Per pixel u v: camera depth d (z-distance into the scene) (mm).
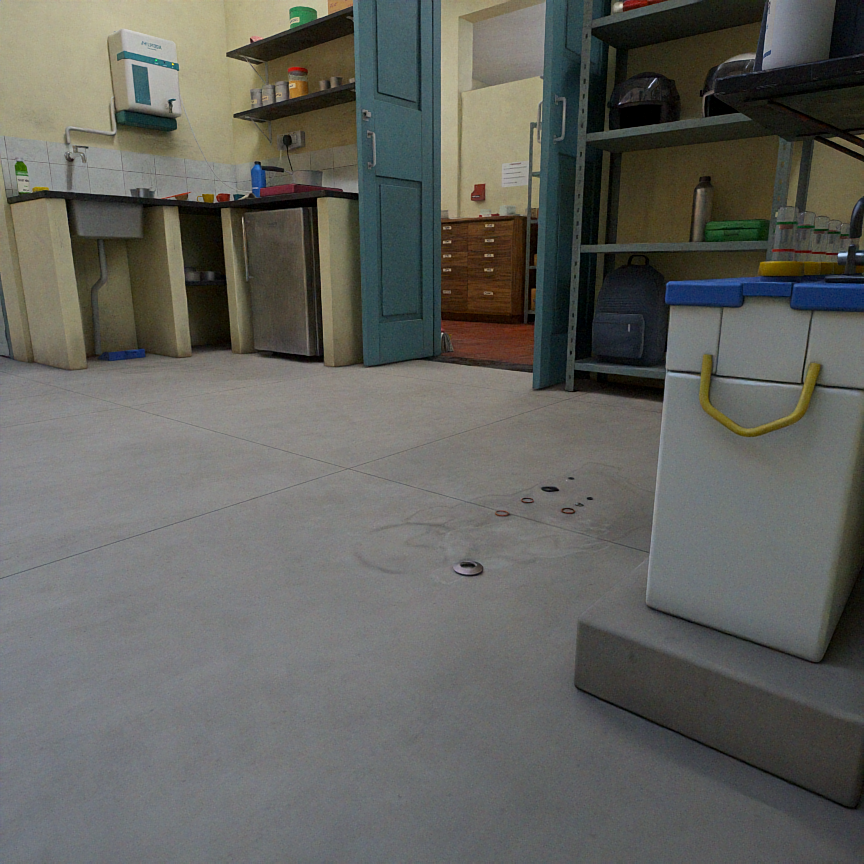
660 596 765
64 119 3482
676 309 688
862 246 2194
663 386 2734
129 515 1351
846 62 815
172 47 3673
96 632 917
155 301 3740
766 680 644
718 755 681
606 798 627
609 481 1554
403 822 601
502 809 615
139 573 1094
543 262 2557
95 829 593
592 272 2909
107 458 1756
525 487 1514
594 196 2811
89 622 943
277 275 3492
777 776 649
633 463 1695
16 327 3548
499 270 5676
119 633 914
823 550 641
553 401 2475
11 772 660
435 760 677
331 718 741
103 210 3316
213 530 1273
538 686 796
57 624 937
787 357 628
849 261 594
